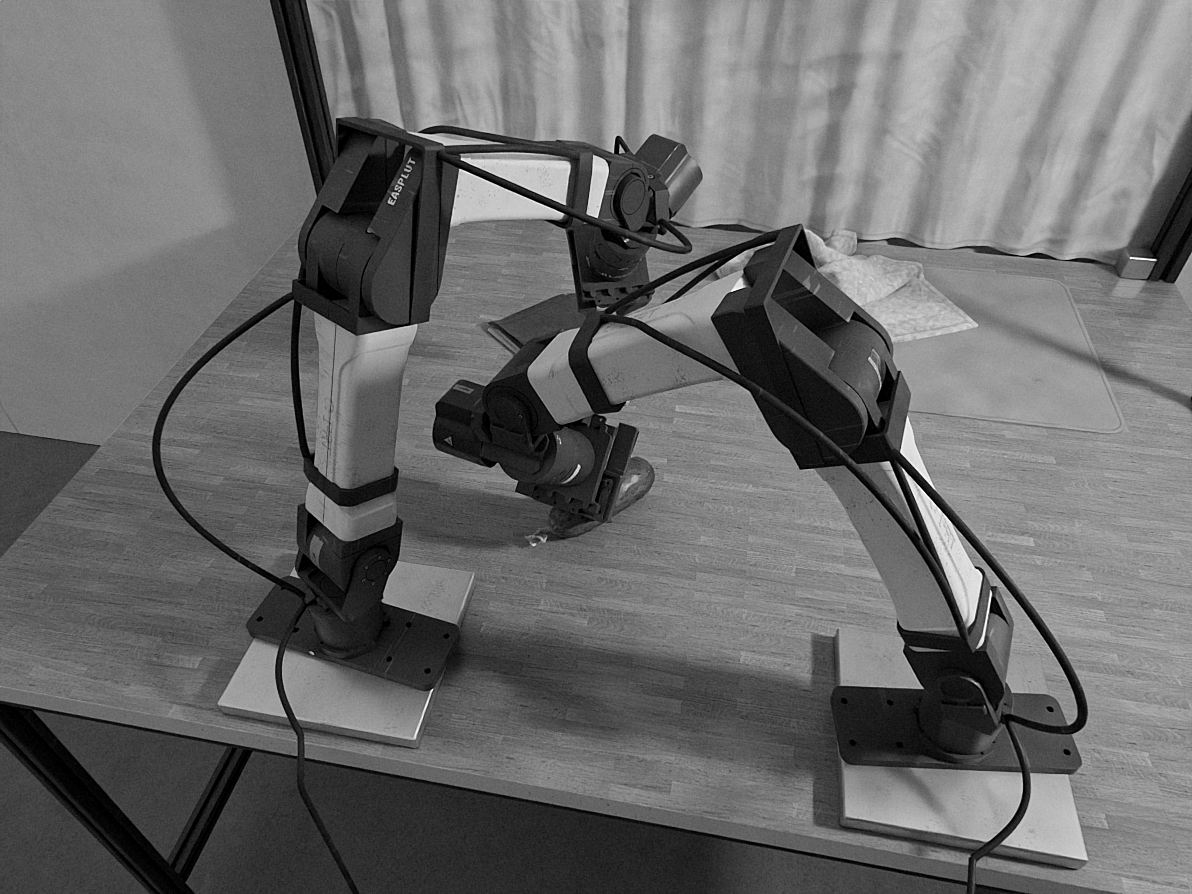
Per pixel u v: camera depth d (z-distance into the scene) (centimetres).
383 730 73.5
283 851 148.2
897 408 54.8
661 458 101.3
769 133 131.0
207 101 150.0
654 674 79.6
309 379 112.5
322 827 75.9
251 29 139.5
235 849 148.4
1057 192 129.5
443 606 83.2
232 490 97.4
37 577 88.1
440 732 75.3
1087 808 70.2
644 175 75.2
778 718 76.3
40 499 210.8
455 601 83.7
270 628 80.2
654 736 75.0
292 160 154.7
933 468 100.0
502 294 127.7
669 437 104.0
